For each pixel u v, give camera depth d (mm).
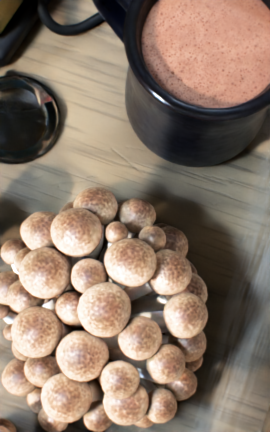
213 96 597
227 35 606
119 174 683
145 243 574
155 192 681
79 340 566
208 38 605
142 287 596
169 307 578
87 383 578
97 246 620
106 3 641
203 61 602
